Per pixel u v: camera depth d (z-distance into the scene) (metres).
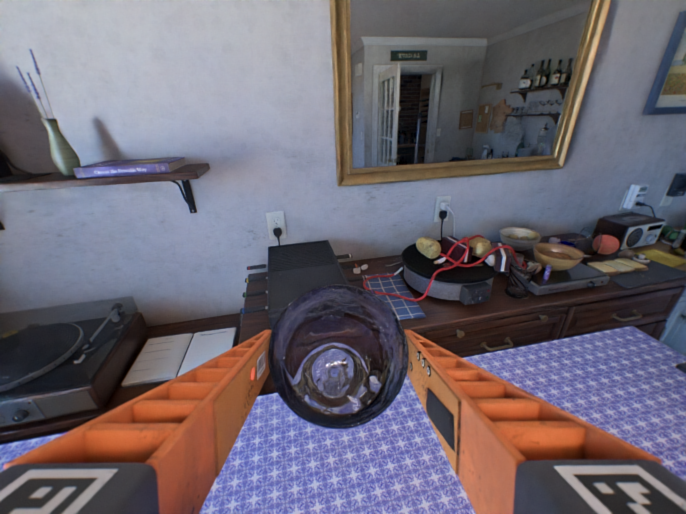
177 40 0.867
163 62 0.881
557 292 0.995
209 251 1.155
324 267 0.974
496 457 0.071
